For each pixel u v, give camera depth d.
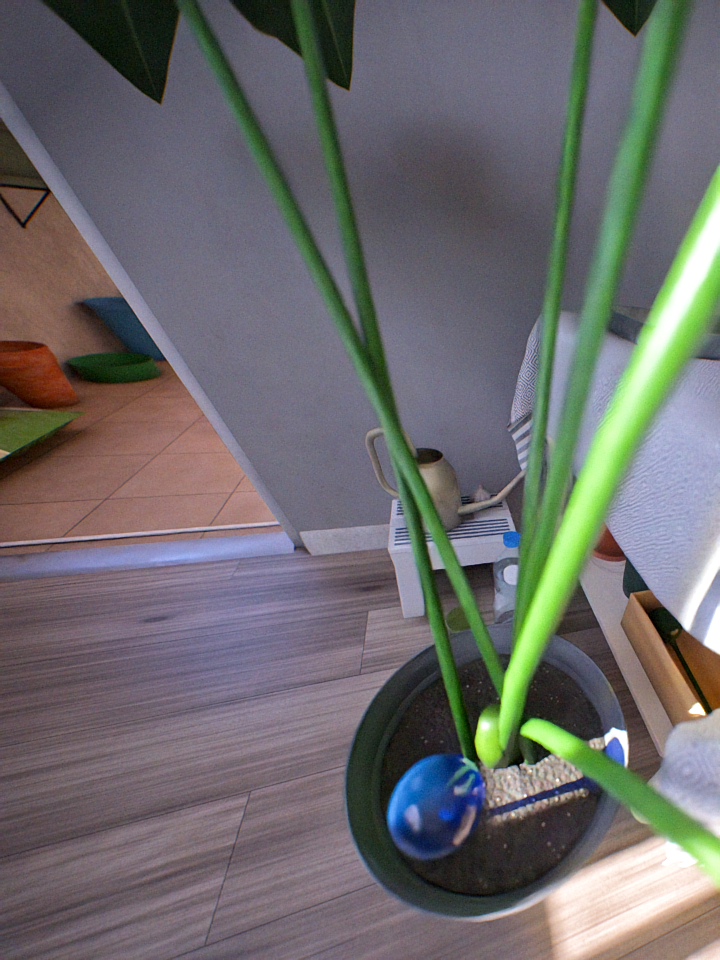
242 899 0.462
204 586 0.828
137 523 0.958
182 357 0.599
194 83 0.428
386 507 0.922
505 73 0.491
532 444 0.270
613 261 0.139
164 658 0.690
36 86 0.401
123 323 1.738
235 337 0.601
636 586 0.696
